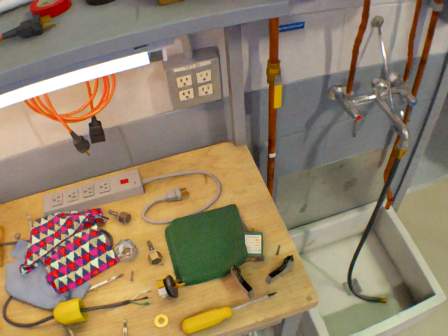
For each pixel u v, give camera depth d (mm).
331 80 1071
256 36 898
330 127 1223
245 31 879
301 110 1128
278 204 1464
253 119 1101
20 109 851
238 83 899
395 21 965
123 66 590
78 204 940
